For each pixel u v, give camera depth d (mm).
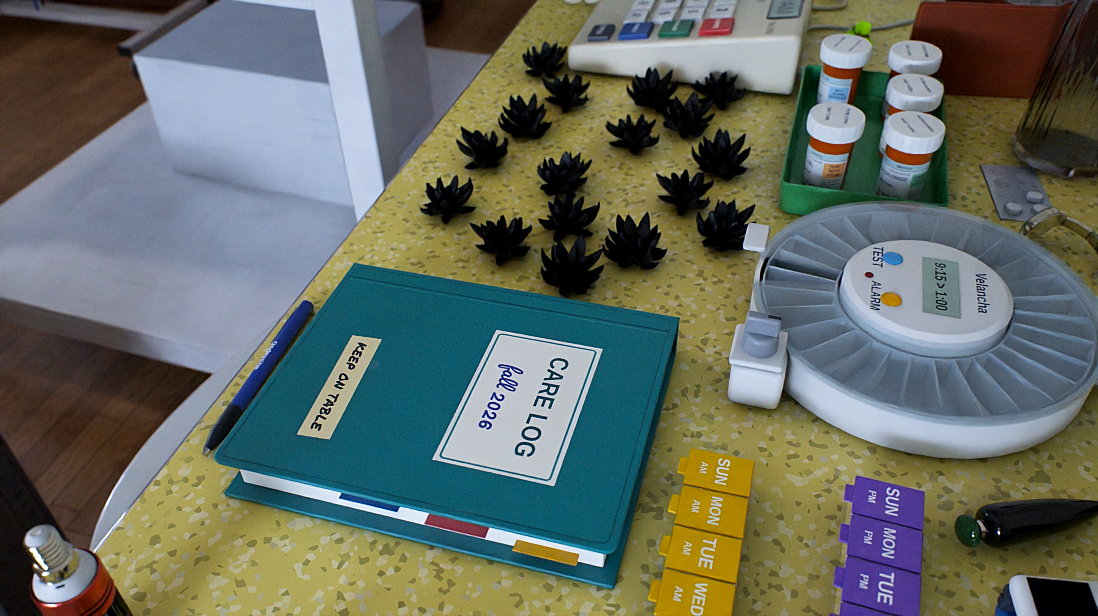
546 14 1033
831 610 456
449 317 586
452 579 476
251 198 1673
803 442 540
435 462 494
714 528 466
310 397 534
